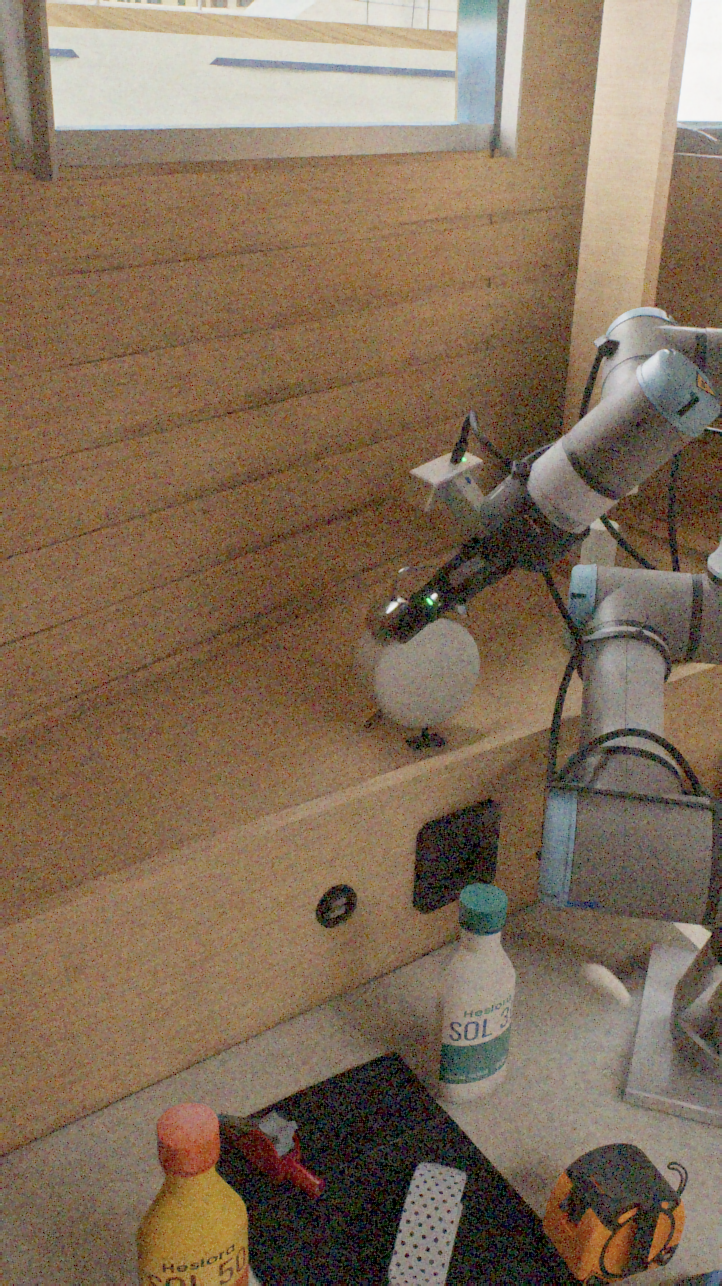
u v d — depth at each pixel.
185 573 1.141
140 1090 0.879
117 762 1.000
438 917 1.016
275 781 0.980
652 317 0.932
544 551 0.913
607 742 0.891
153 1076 0.882
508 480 0.920
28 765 0.992
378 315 1.268
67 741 1.029
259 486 1.186
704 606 0.996
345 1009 0.958
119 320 1.012
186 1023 0.883
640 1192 0.720
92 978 0.815
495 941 0.827
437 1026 0.851
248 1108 0.864
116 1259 0.751
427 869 0.970
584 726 0.941
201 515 1.134
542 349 1.532
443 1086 0.867
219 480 1.150
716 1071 0.876
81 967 0.806
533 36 1.366
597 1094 0.885
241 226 1.094
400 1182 0.805
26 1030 0.797
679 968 0.993
